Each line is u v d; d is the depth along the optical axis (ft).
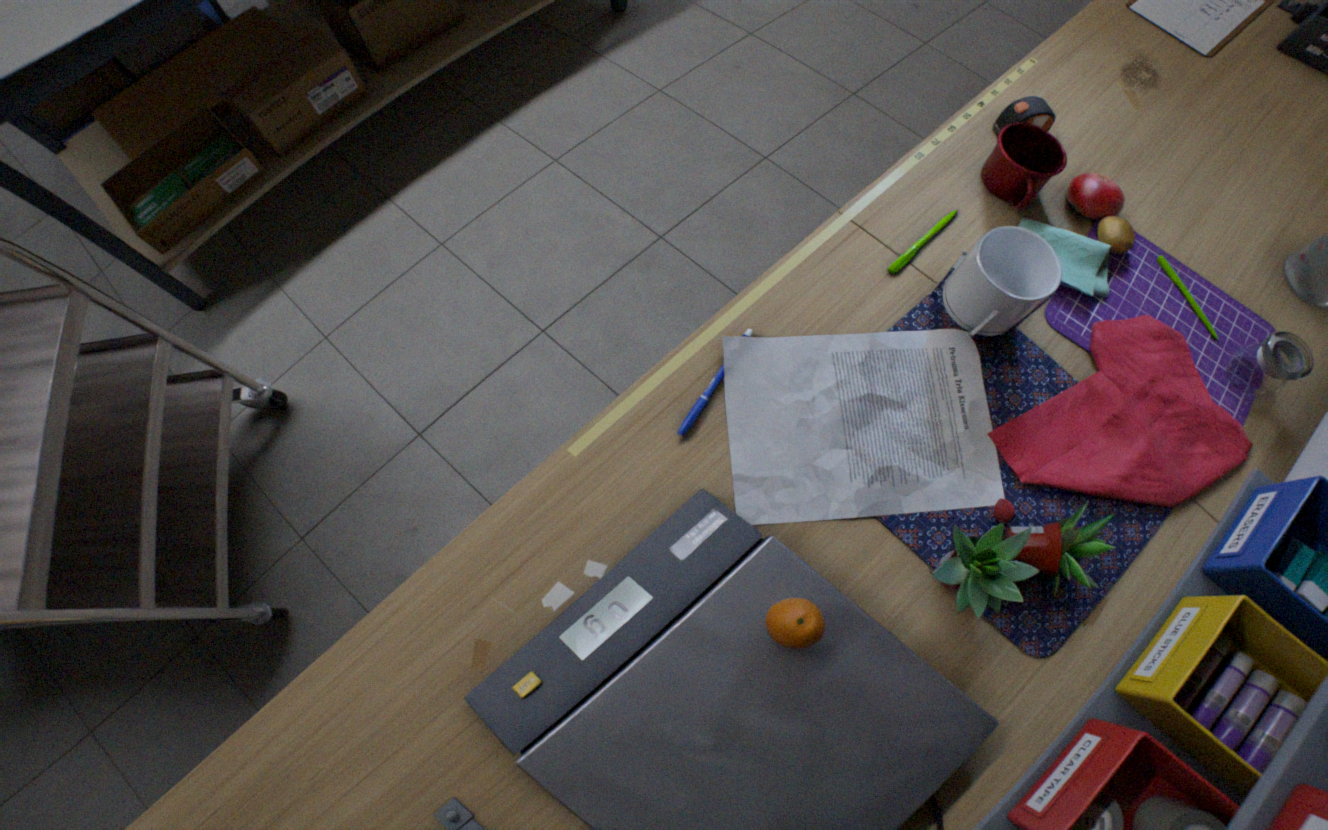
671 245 5.964
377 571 5.108
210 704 4.740
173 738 4.644
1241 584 1.605
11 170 3.634
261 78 4.967
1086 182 2.574
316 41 5.081
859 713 1.968
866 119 6.414
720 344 2.514
